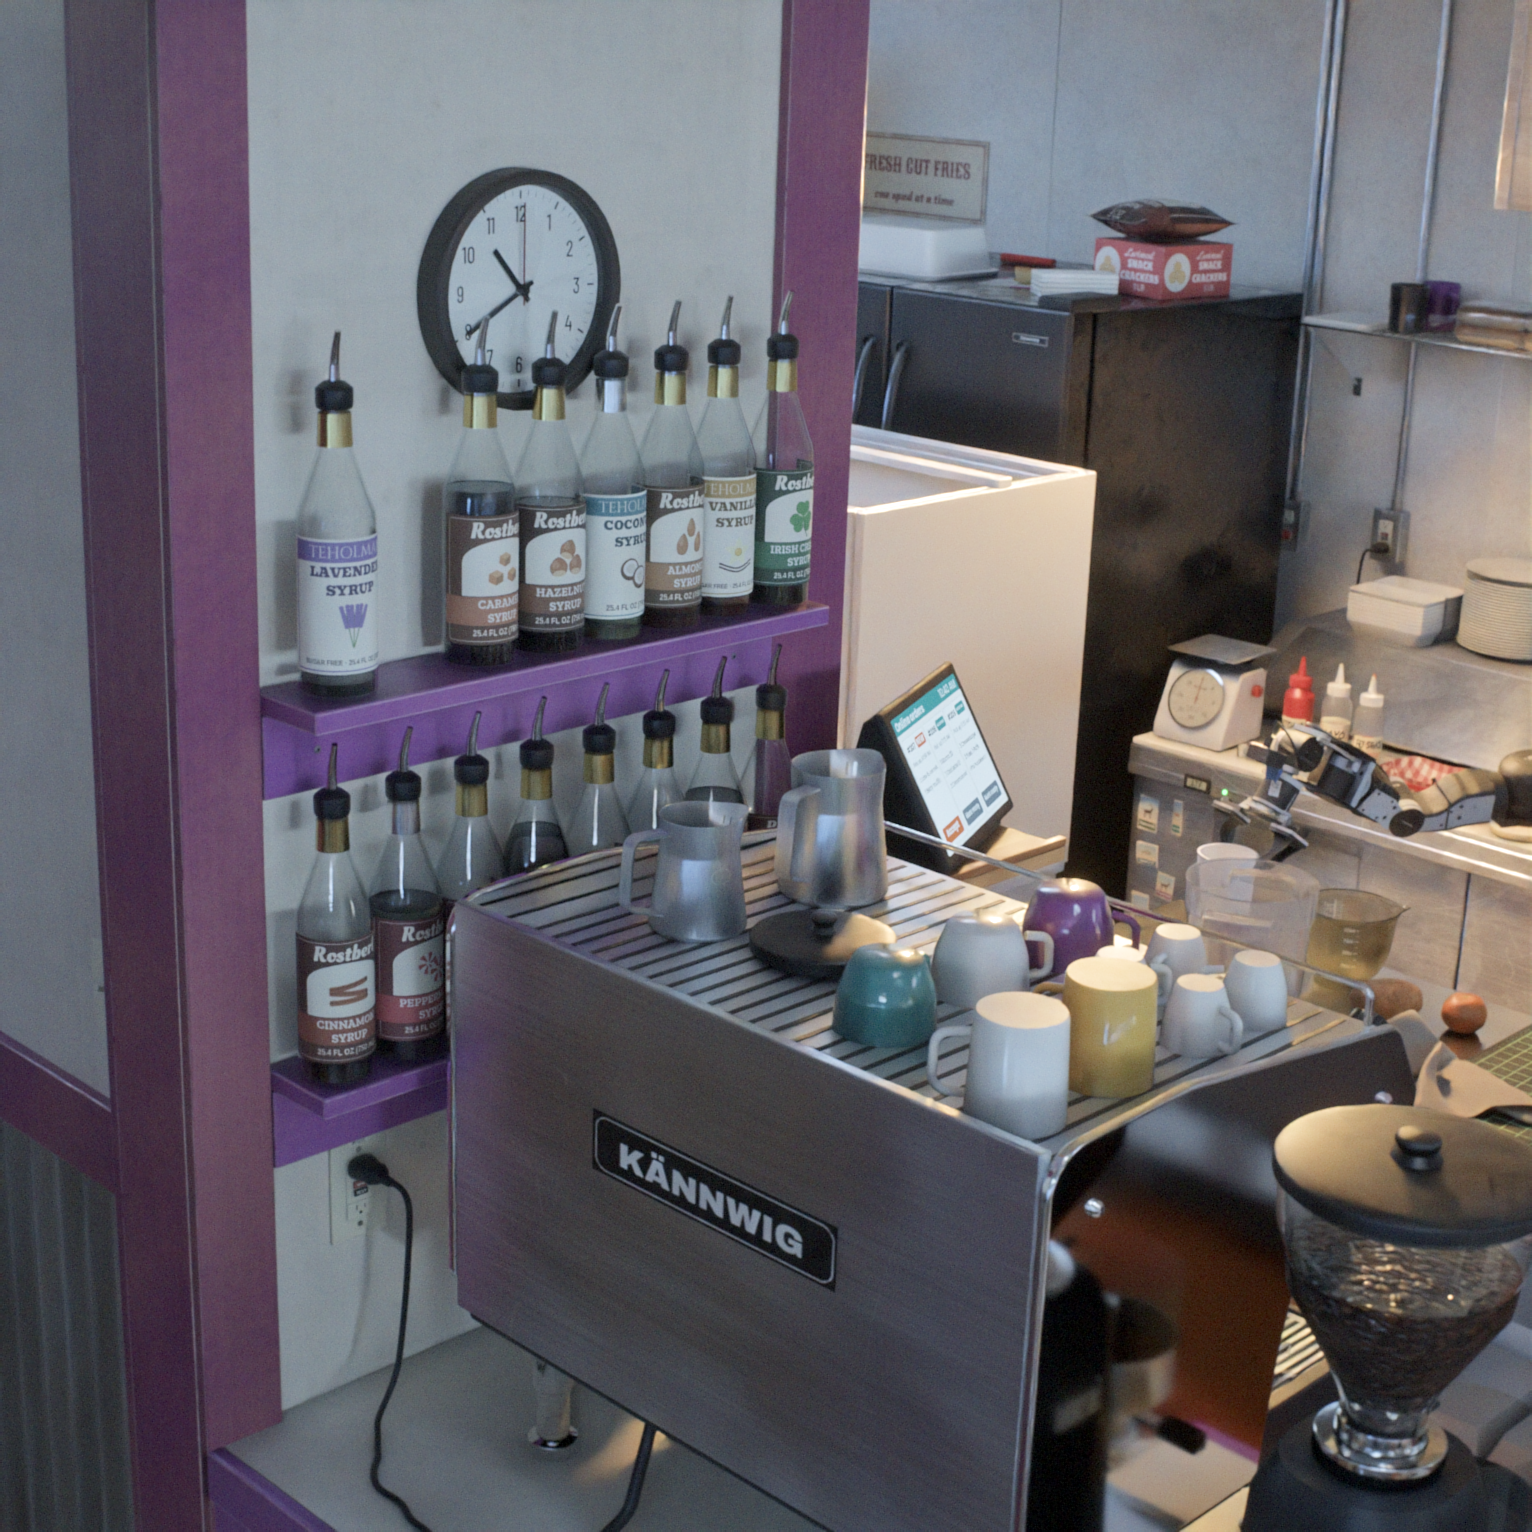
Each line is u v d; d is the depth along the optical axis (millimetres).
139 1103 2430
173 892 2306
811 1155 2032
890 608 4067
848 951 2256
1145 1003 2016
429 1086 2563
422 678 2368
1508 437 5156
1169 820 4964
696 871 2307
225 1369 2458
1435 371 5247
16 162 2657
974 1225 1914
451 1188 2405
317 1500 2398
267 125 2184
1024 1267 1885
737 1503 2421
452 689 2351
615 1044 2186
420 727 2444
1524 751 3864
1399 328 5056
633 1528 2375
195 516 2206
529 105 2385
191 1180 2385
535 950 2242
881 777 2414
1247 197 5493
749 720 2808
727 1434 2178
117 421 2223
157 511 2202
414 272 2335
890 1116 1958
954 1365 1959
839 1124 2001
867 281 5031
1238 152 5487
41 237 2647
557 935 2328
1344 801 3757
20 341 2719
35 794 2886
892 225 5233
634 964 2269
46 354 2684
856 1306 2027
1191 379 4999
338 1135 2491
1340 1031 2174
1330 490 5485
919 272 5166
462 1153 2384
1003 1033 1931
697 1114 2124
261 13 2152
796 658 2813
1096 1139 1879
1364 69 5228
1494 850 4433
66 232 2609
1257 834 4858
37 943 2952
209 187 2137
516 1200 2336
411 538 2407
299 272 2244
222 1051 2365
